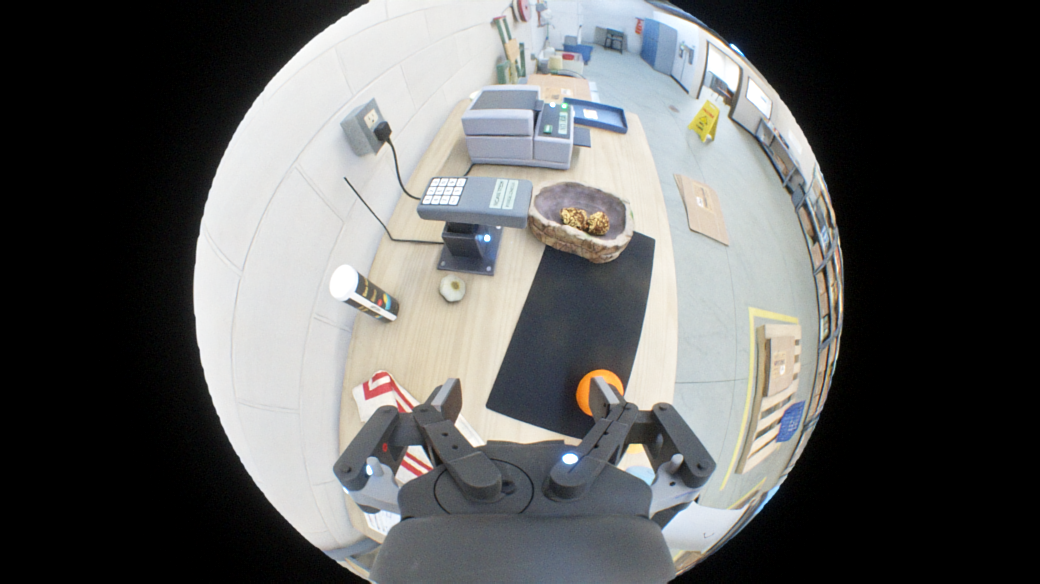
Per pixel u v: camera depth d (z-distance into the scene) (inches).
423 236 20.85
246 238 6.42
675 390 46.43
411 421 3.99
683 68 86.49
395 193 23.01
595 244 16.79
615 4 66.10
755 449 30.59
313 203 12.38
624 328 17.23
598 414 4.90
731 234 59.34
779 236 58.96
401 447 3.82
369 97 13.47
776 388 34.09
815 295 46.16
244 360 6.25
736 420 40.41
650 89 95.34
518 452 3.15
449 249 18.56
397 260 20.22
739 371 45.30
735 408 41.84
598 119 25.86
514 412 15.73
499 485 2.26
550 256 19.41
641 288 18.16
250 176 4.96
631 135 24.89
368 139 13.22
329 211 14.36
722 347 48.33
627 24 98.31
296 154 8.84
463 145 24.91
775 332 42.45
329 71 6.68
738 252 57.06
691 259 56.95
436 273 19.56
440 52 19.62
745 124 87.82
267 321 9.19
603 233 18.11
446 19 14.97
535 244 19.94
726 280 54.29
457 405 5.47
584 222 17.59
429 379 16.80
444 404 4.54
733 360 46.67
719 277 54.73
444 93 25.78
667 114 83.76
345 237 16.99
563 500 2.10
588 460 2.49
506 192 13.49
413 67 16.78
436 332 17.95
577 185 18.82
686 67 82.10
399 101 17.87
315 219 13.03
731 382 44.72
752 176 71.21
